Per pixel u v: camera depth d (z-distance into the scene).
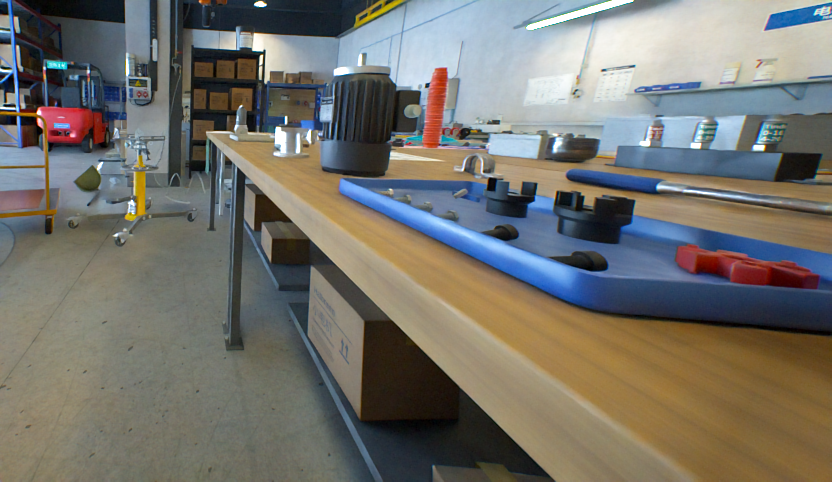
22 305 1.777
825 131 2.209
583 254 0.258
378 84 0.644
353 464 1.051
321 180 0.603
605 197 0.338
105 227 2.971
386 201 0.380
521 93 6.055
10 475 1.005
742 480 0.127
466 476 0.694
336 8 12.371
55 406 1.198
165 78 4.526
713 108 4.272
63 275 2.089
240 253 1.439
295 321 1.385
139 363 1.381
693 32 4.436
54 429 1.121
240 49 5.433
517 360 0.168
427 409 0.972
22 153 7.965
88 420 1.146
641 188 0.620
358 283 0.301
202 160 5.456
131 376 1.317
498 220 0.378
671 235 0.337
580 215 0.328
